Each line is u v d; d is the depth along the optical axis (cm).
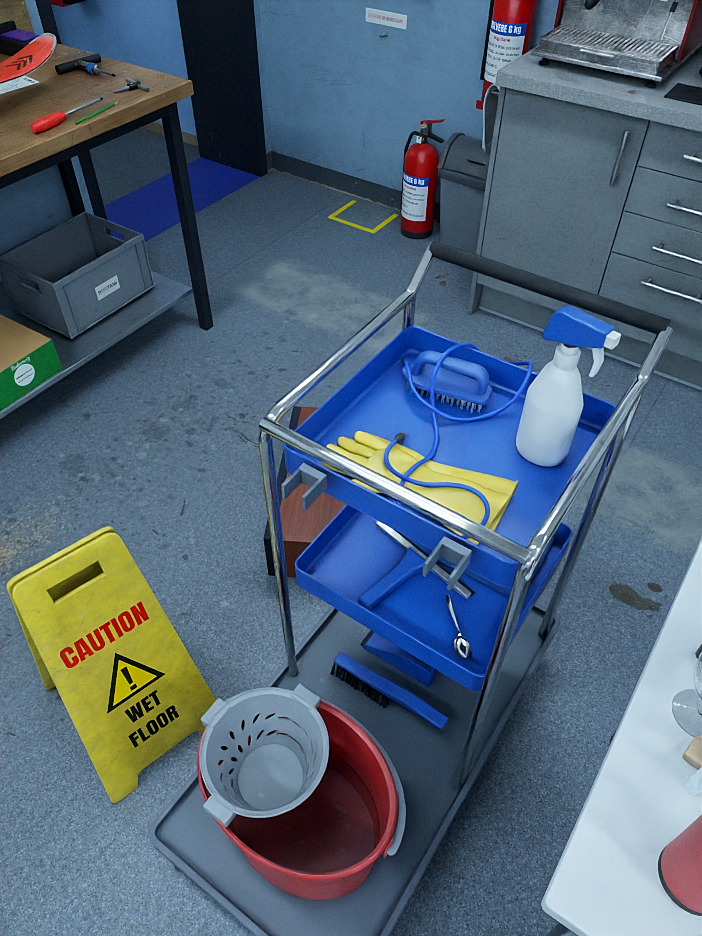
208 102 360.4
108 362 263.3
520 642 167.8
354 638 168.4
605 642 184.1
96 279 241.1
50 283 227.4
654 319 111.7
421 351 133.7
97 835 151.8
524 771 161.4
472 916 141.8
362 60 309.0
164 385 254.4
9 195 260.4
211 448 232.5
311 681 160.8
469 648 126.1
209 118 366.6
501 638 101.4
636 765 89.7
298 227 333.8
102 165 379.4
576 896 79.7
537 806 156.2
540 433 109.1
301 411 219.2
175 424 240.3
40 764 162.1
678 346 241.8
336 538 143.8
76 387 253.4
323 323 280.8
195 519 211.8
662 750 91.1
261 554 203.0
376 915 129.4
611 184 217.8
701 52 230.5
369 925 128.3
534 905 143.1
